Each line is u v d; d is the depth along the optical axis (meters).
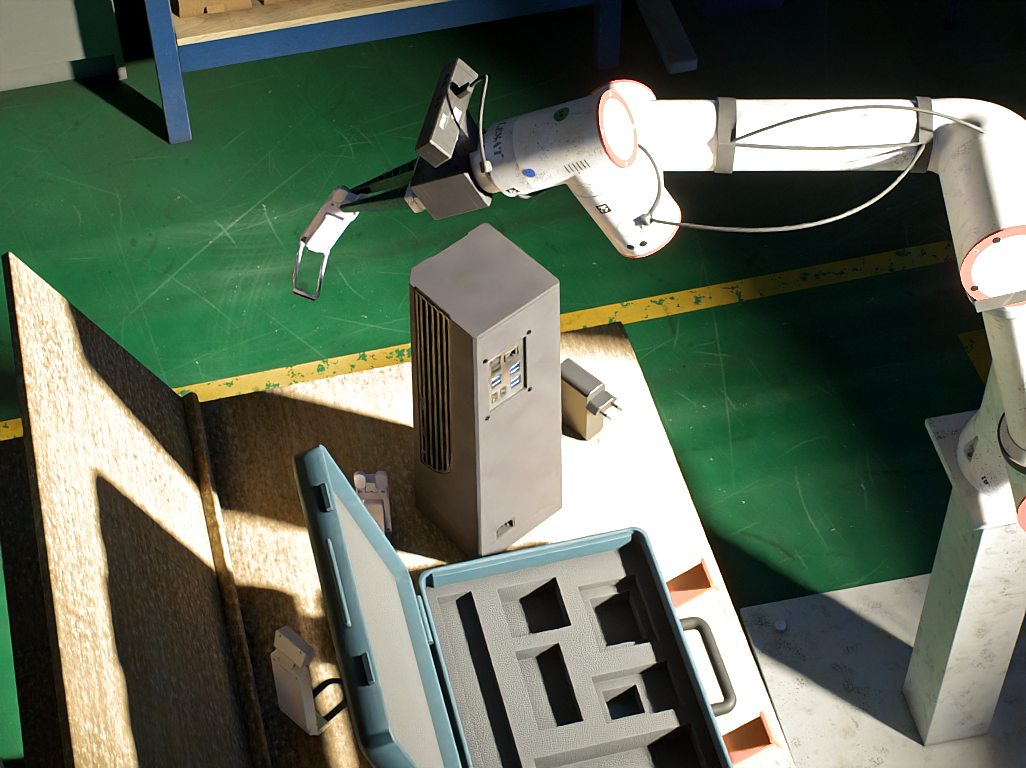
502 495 2.262
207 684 2.131
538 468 2.283
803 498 3.401
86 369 2.251
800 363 3.595
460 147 2.137
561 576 2.264
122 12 4.231
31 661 2.248
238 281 3.731
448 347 2.105
